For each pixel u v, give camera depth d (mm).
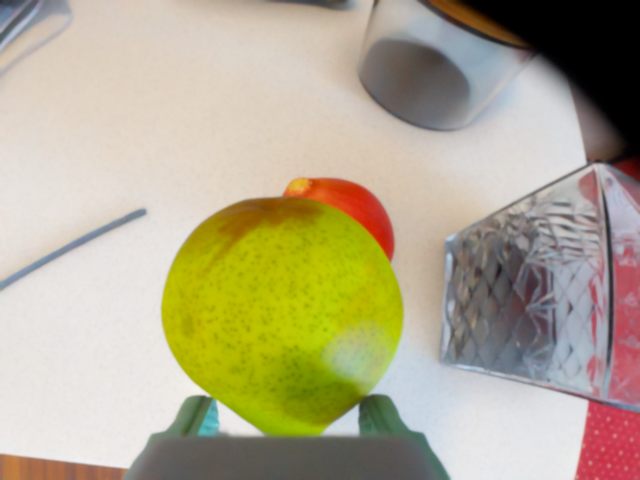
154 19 235
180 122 261
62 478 1317
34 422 325
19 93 259
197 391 308
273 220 110
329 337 110
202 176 271
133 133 266
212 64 246
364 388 127
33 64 251
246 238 109
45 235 291
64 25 238
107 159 273
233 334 113
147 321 300
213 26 234
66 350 310
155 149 269
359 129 250
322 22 224
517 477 298
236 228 112
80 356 310
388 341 120
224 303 111
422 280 274
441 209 259
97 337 306
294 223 108
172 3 228
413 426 299
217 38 238
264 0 222
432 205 259
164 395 311
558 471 293
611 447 1110
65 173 277
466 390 288
